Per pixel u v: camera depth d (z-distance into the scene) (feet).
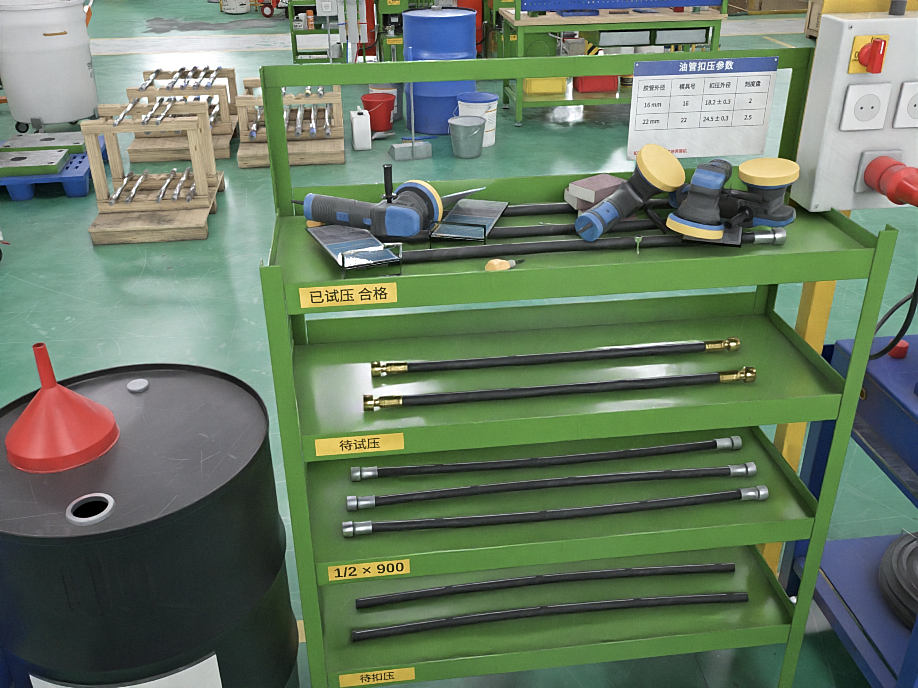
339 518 6.200
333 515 6.230
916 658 6.071
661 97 5.889
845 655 7.591
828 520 6.045
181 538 4.951
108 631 5.015
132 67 31.166
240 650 5.593
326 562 5.672
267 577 5.688
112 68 31.027
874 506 9.356
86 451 5.318
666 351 6.181
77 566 4.780
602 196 5.651
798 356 6.187
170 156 20.868
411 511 6.260
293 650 6.334
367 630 6.486
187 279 14.778
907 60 5.327
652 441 7.003
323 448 5.262
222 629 5.370
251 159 20.287
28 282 14.723
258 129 21.072
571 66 5.724
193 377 6.240
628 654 6.414
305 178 19.643
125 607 4.966
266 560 5.667
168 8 44.883
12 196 18.368
